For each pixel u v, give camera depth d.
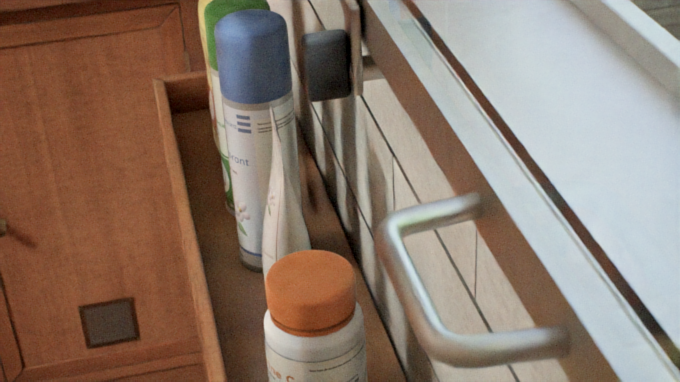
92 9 1.746
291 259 0.562
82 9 1.742
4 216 1.903
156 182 1.939
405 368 0.622
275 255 0.622
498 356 0.288
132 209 1.956
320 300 0.533
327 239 0.733
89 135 1.862
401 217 0.341
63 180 1.894
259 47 0.621
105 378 2.132
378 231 0.336
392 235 0.332
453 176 0.375
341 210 0.752
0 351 2.042
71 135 1.854
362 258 0.701
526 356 0.289
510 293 0.406
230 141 0.663
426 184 0.505
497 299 0.424
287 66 0.641
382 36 0.447
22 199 1.894
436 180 0.486
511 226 0.322
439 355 0.290
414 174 0.525
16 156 1.850
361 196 0.670
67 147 1.864
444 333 0.291
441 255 0.499
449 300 0.498
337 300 0.537
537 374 0.390
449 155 0.376
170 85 0.883
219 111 0.722
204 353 0.594
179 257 2.031
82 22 1.753
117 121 1.860
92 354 2.099
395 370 0.619
